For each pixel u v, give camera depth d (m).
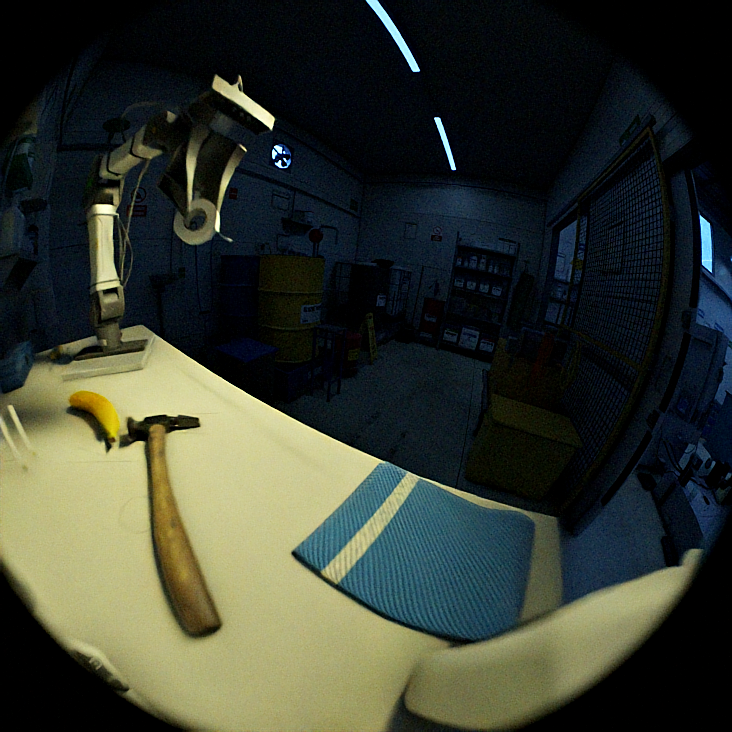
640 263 0.588
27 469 0.085
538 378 1.224
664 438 0.862
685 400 1.366
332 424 1.747
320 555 0.149
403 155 2.994
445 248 3.811
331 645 0.082
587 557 0.583
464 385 2.651
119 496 0.143
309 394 2.115
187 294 2.035
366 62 1.061
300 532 0.172
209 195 0.251
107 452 0.183
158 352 0.469
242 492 0.201
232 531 0.158
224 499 0.187
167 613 0.069
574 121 0.869
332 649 0.079
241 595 0.107
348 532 0.171
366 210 4.291
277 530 0.170
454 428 1.828
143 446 0.215
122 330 0.579
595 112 0.547
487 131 1.765
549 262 2.556
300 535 0.169
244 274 2.003
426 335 3.990
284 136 2.222
